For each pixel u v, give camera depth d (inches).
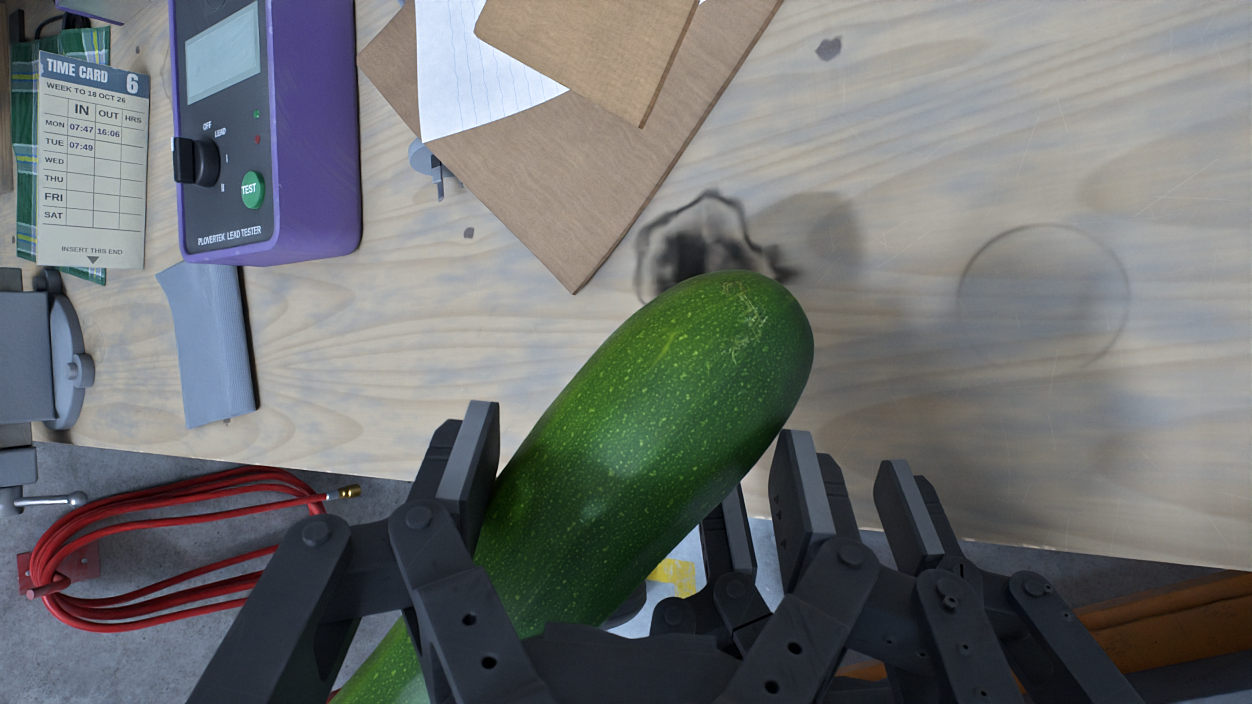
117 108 27.28
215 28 19.95
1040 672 8.28
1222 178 9.26
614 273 15.07
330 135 19.33
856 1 11.90
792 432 7.29
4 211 39.64
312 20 18.94
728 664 5.12
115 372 31.23
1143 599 32.74
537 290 16.38
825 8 12.21
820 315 12.48
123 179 27.86
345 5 19.67
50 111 25.76
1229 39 9.16
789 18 12.59
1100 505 10.18
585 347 15.62
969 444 11.16
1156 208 9.67
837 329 12.31
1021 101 10.55
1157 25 9.58
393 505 62.08
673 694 4.89
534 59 15.40
